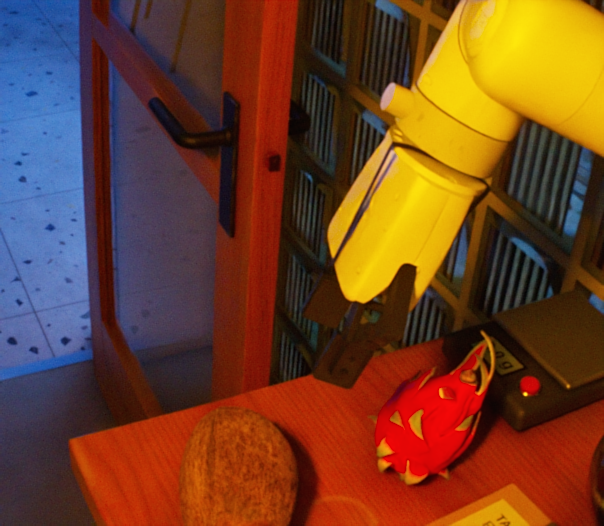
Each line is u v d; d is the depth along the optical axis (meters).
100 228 1.945
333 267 0.670
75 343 2.392
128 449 0.856
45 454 2.055
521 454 0.888
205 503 0.713
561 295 1.042
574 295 1.044
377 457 0.874
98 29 1.665
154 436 0.873
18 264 2.663
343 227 0.669
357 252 0.632
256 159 1.084
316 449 0.877
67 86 3.724
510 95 0.498
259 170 1.094
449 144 0.588
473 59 0.508
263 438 0.746
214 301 1.308
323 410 0.923
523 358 0.958
